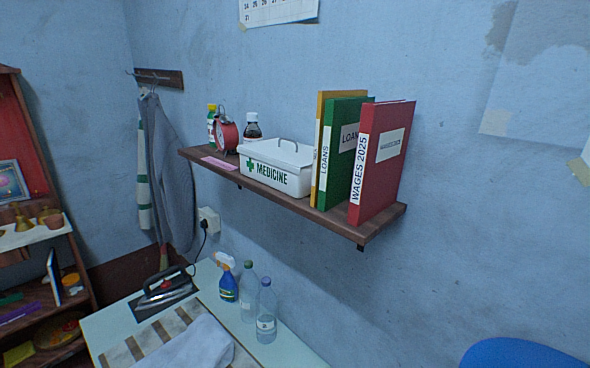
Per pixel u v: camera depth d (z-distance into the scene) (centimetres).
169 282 113.4
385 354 72.4
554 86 37.3
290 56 68.1
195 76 102.4
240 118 89.6
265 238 98.3
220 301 113.3
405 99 49.7
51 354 132.1
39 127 123.2
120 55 137.4
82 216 146.0
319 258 80.7
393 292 65.3
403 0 47.4
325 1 57.6
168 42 110.0
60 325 145.8
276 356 92.5
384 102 44.5
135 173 159.4
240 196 102.7
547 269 43.3
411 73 49.6
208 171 115.5
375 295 69.4
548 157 39.7
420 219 55.7
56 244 141.1
